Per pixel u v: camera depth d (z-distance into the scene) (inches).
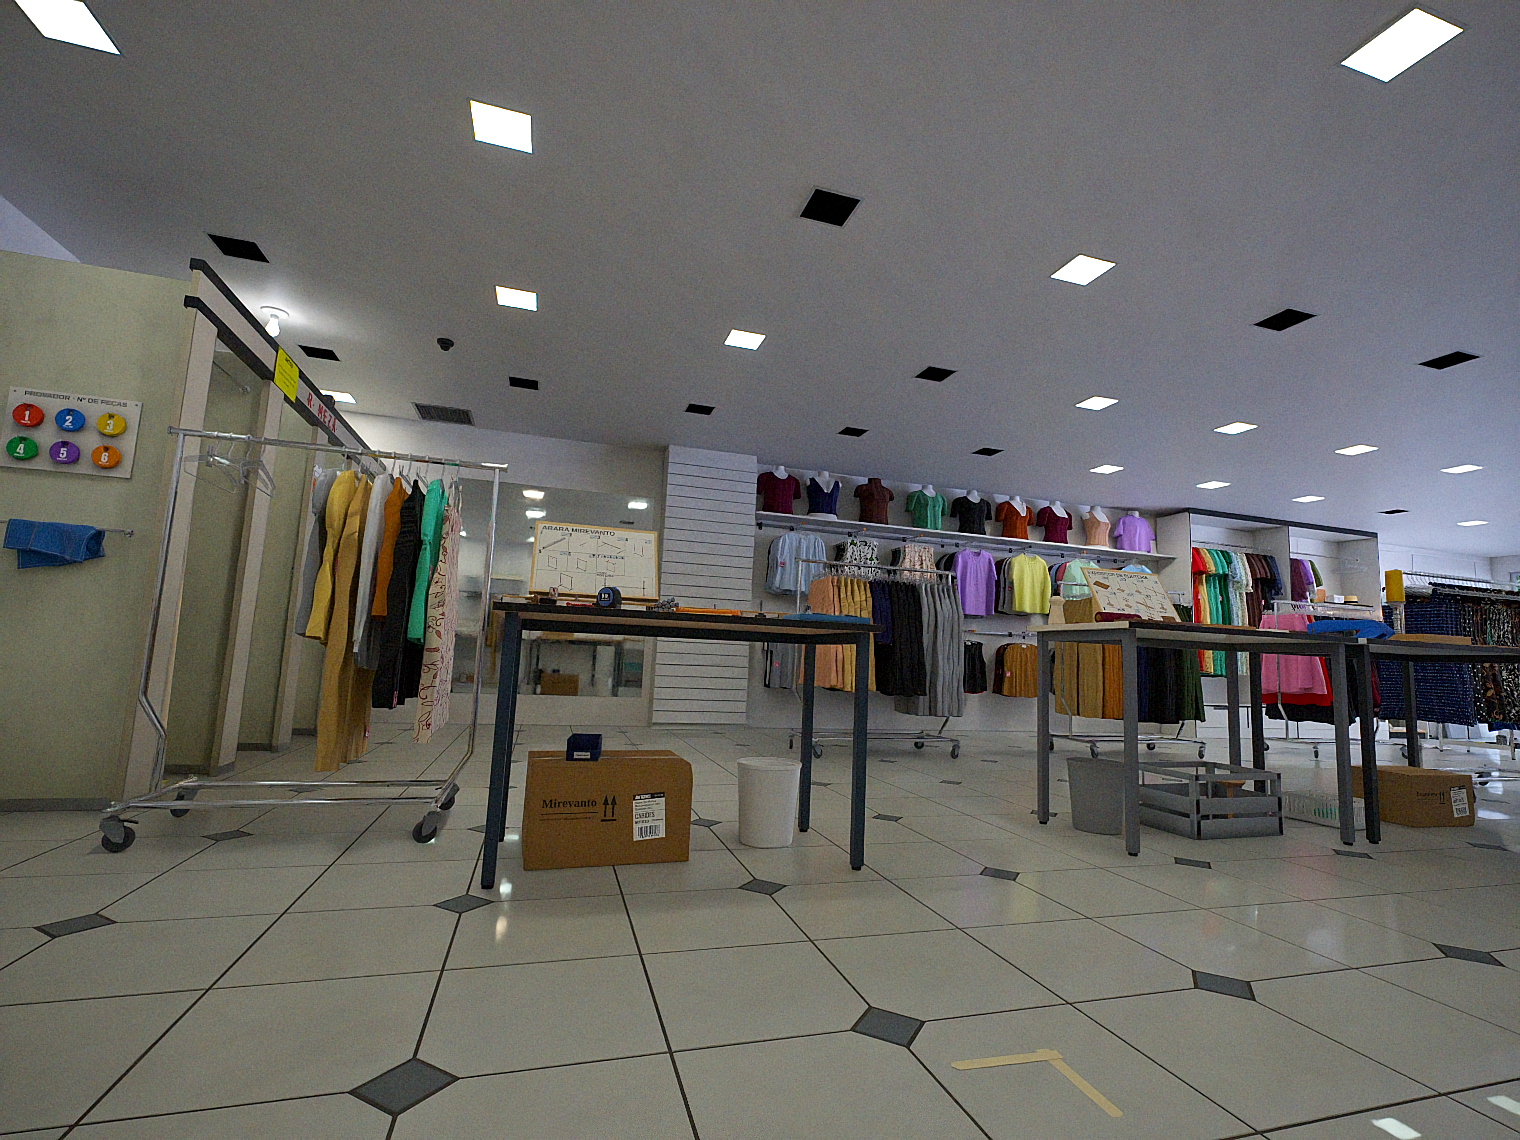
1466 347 155.78
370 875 79.08
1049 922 73.72
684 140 103.41
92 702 103.11
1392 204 110.47
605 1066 44.75
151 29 88.34
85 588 104.25
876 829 111.36
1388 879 95.67
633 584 100.80
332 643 92.06
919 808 129.02
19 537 100.57
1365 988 61.13
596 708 247.38
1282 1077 46.87
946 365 177.04
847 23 83.26
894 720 281.05
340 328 171.15
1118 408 200.76
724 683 249.99
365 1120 38.74
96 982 52.51
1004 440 233.45
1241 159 102.31
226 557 136.35
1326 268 128.34
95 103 101.23
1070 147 101.43
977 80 90.55
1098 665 217.96
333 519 92.54
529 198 118.36
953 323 155.14
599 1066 44.72
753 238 126.88
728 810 120.34
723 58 88.91
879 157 105.13
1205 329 152.86
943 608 203.50
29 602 102.12
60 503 104.40
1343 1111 43.44
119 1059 43.25
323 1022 48.43
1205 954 67.07
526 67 91.62
